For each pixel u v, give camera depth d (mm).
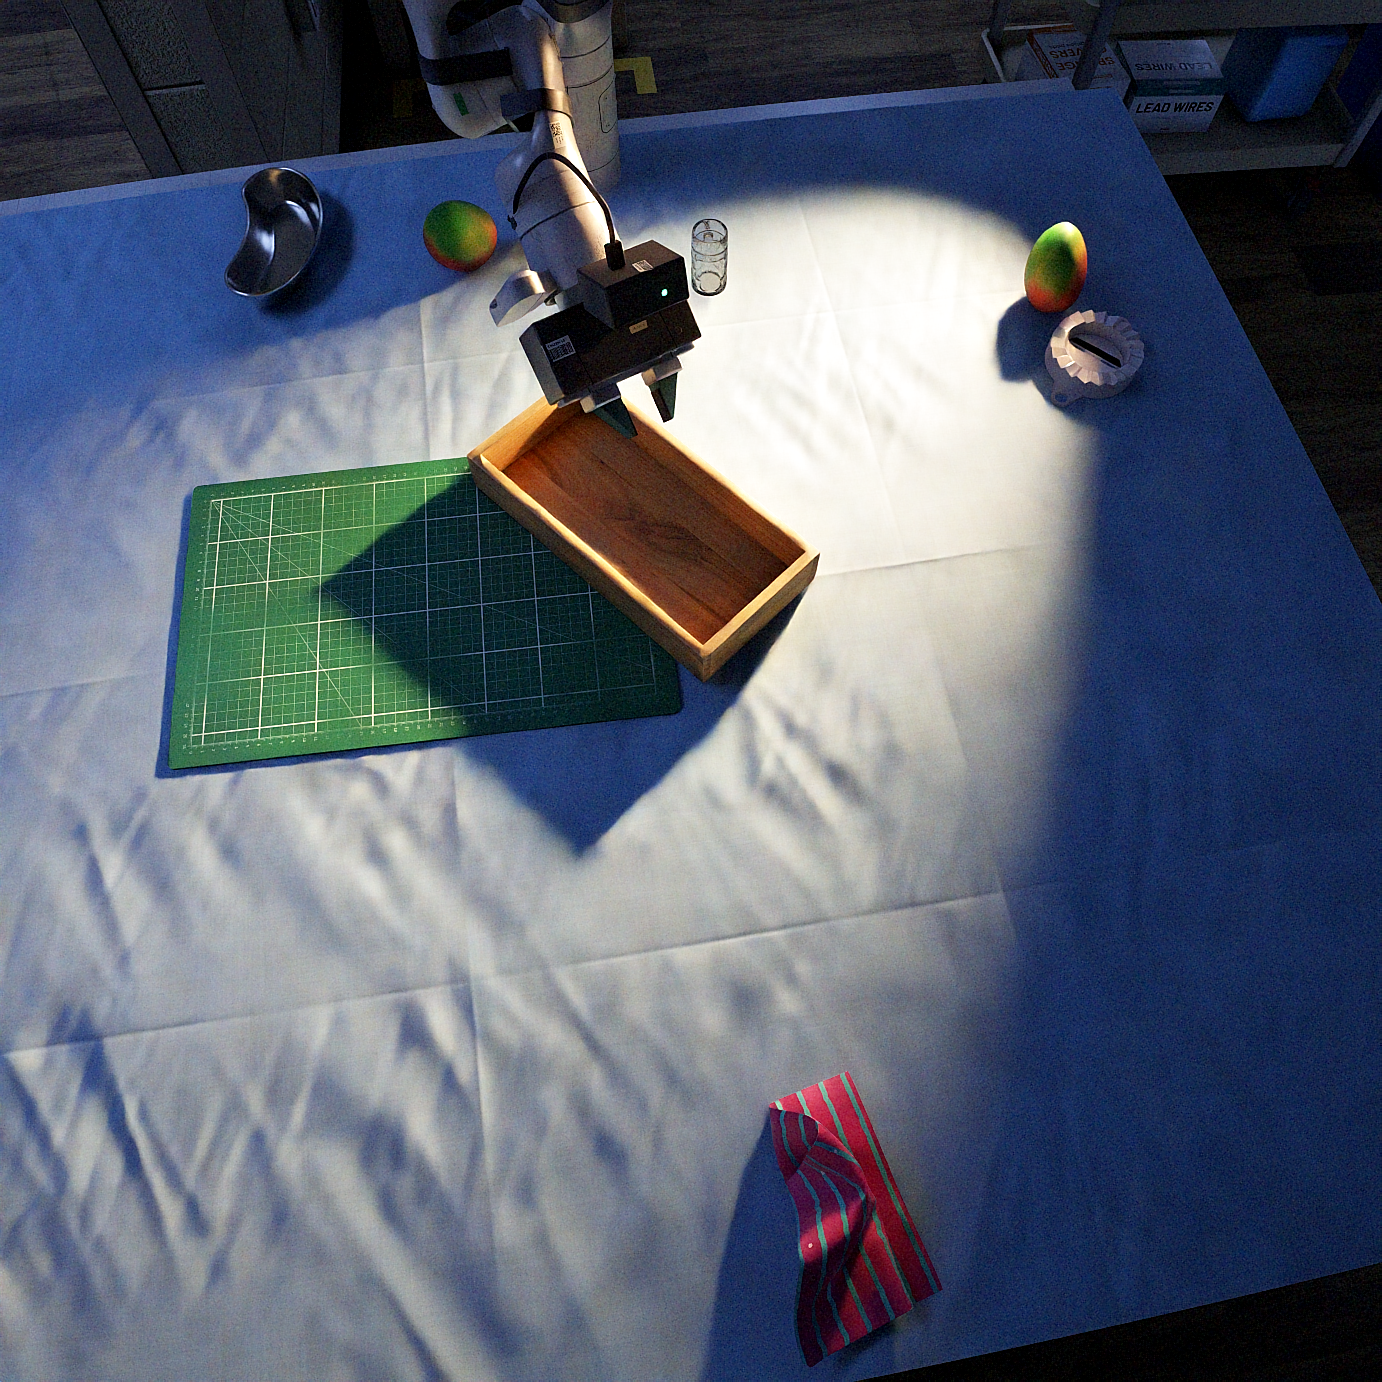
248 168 1207
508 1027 805
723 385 1067
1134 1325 1437
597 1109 781
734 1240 744
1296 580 974
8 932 833
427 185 1189
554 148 767
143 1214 748
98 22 1473
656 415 1050
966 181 1195
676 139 1222
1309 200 2269
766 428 1044
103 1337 714
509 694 919
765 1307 726
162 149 1673
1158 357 1086
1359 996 815
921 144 1221
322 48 2212
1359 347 2185
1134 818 877
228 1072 790
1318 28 2063
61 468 1023
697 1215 751
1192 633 950
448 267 1105
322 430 1042
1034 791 887
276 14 1863
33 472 1022
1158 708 919
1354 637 949
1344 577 976
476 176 1195
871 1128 771
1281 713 917
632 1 2660
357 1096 784
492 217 1167
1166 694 925
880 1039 803
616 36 2549
